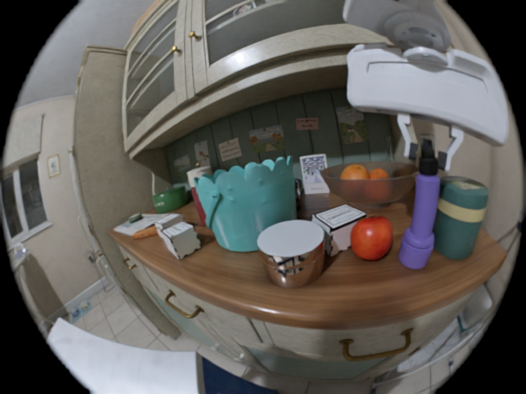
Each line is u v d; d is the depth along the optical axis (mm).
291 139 501
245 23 267
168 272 191
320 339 134
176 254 221
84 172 359
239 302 134
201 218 360
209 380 69
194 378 58
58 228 539
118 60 382
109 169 495
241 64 249
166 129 404
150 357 67
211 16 309
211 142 624
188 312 292
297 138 493
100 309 605
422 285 72
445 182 90
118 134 528
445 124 63
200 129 628
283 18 255
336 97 401
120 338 424
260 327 173
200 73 286
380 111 129
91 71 247
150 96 511
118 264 475
